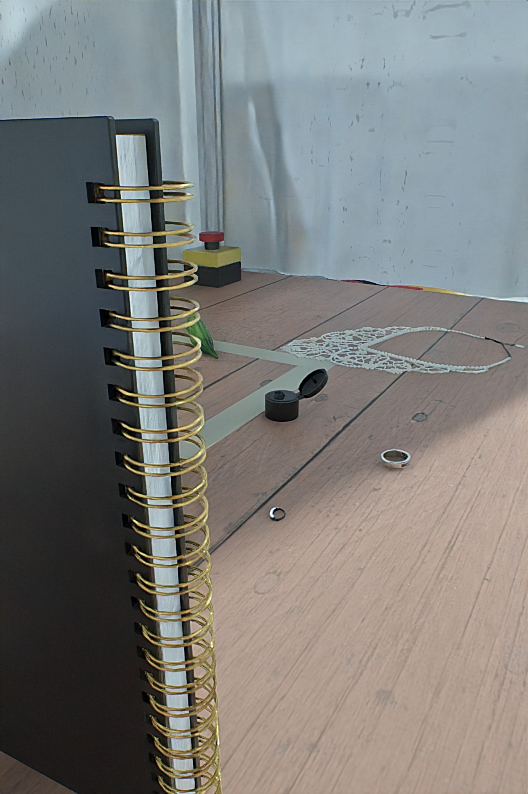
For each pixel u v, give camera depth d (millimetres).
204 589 309
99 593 163
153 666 164
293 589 308
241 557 333
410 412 512
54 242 128
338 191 963
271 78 973
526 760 221
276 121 987
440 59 842
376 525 360
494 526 358
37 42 752
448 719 237
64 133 117
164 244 119
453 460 434
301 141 966
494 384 571
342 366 618
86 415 141
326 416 505
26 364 144
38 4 742
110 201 116
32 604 180
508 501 383
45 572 171
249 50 973
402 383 573
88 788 205
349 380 581
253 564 327
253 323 767
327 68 920
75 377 139
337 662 264
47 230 127
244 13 955
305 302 868
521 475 414
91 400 139
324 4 891
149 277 120
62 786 212
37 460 155
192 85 1007
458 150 869
